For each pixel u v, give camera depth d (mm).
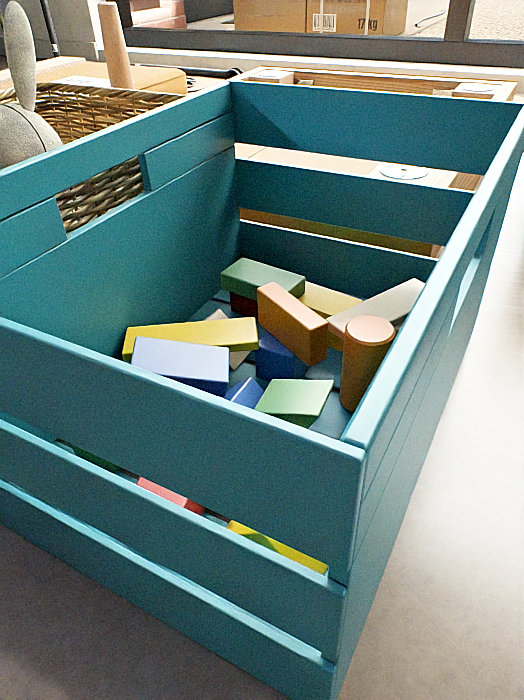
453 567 337
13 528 358
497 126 421
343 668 264
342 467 140
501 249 670
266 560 195
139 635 311
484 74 1322
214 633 276
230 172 555
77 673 296
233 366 490
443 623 310
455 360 396
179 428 170
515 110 408
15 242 344
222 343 445
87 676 295
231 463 166
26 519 328
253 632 246
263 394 391
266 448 152
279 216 682
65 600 330
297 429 144
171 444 179
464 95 938
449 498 378
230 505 183
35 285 368
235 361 494
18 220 342
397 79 1044
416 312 187
